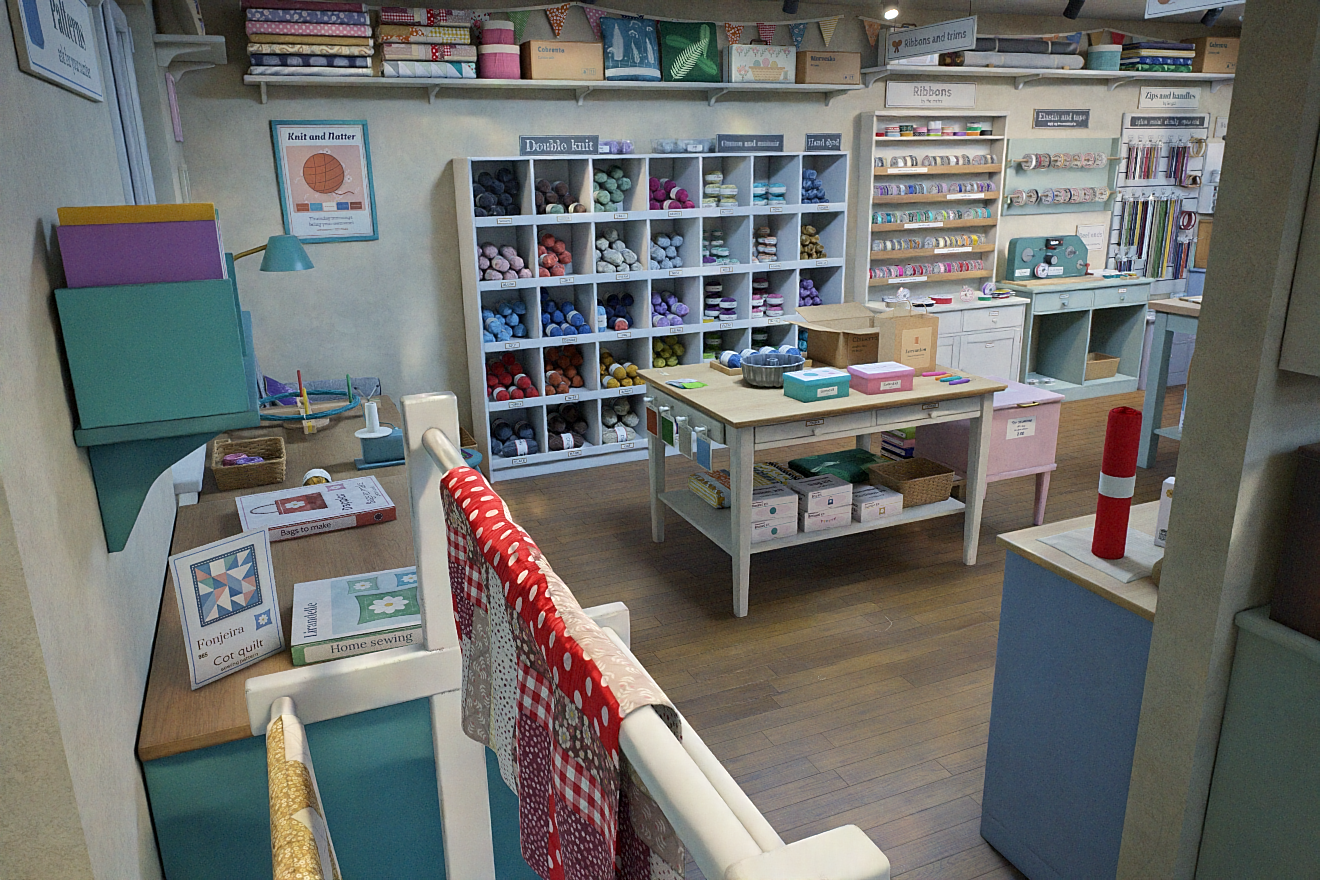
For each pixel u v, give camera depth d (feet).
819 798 8.330
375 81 14.430
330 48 14.125
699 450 11.532
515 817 5.014
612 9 16.342
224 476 8.875
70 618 3.300
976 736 9.174
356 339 16.152
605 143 16.558
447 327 16.720
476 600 2.220
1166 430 16.480
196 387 3.891
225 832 4.393
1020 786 7.310
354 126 15.262
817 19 17.916
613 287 17.742
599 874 1.572
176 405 3.878
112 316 3.704
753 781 8.570
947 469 13.199
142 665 4.607
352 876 4.716
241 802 4.386
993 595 12.072
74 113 4.868
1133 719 6.217
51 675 2.954
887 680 10.171
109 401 3.777
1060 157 20.753
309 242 15.401
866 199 19.121
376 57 15.152
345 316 15.984
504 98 16.104
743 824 2.320
